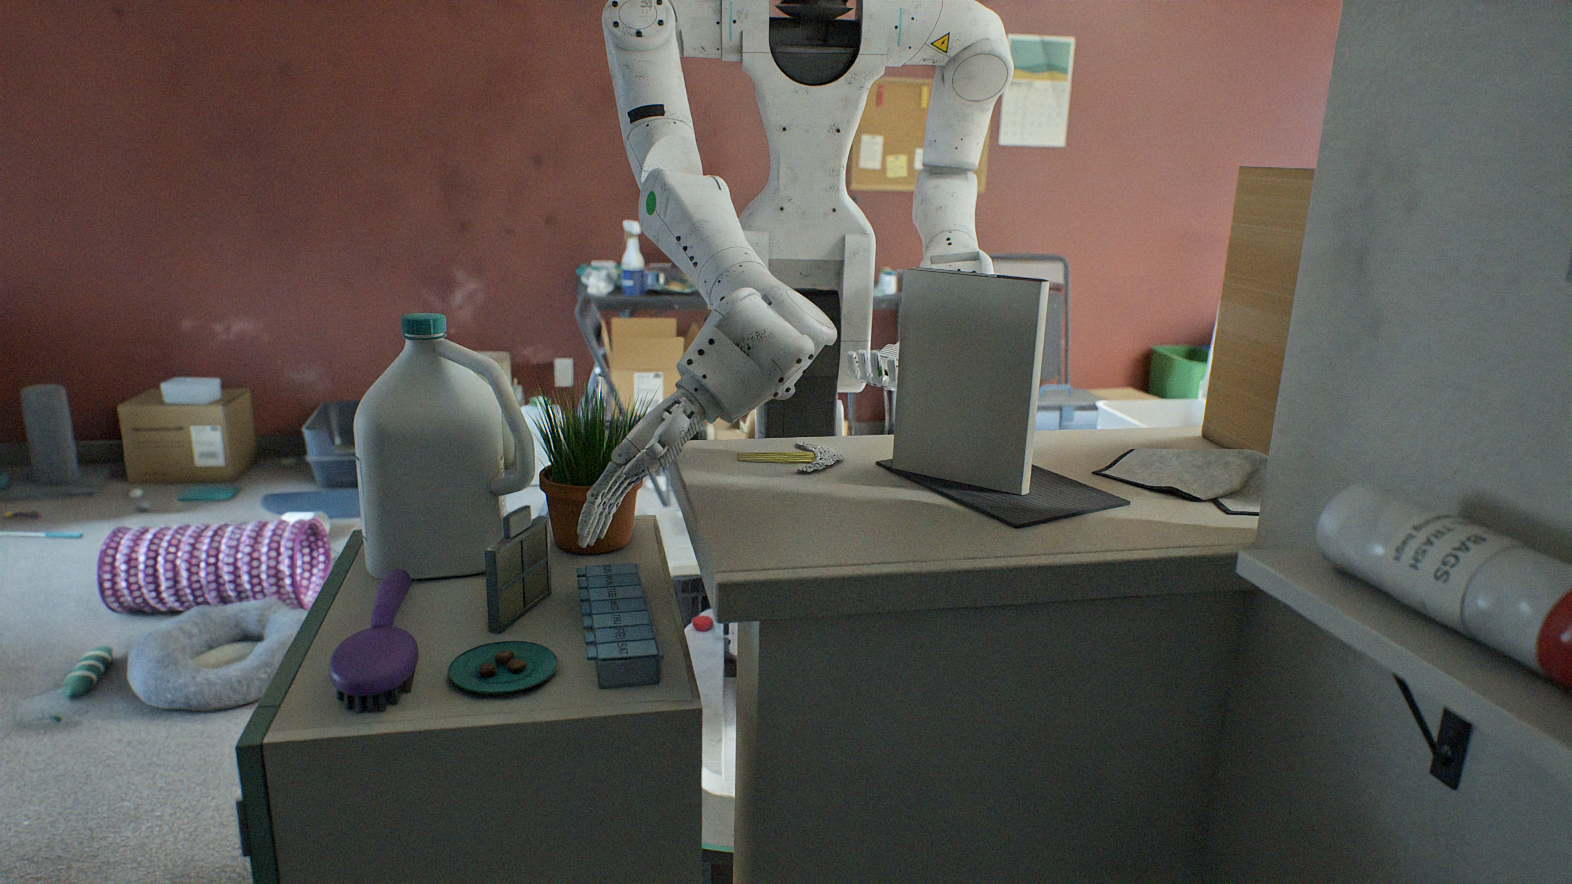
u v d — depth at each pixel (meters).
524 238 4.143
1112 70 4.435
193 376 4.038
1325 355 0.849
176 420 3.764
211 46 3.745
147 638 2.395
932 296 1.053
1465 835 0.728
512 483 1.031
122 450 4.049
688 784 0.850
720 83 4.130
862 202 4.376
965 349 1.045
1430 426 0.747
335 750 0.781
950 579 0.869
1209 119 4.583
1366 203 0.801
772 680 0.885
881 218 4.411
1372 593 0.691
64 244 3.825
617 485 0.991
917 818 0.954
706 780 1.567
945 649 0.911
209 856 1.861
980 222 4.503
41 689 2.399
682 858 0.869
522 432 1.013
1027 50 4.334
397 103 3.918
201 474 3.828
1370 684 0.811
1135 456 1.160
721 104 4.153
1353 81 0.811
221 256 3.941
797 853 0.939
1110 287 4.710
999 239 4.542
